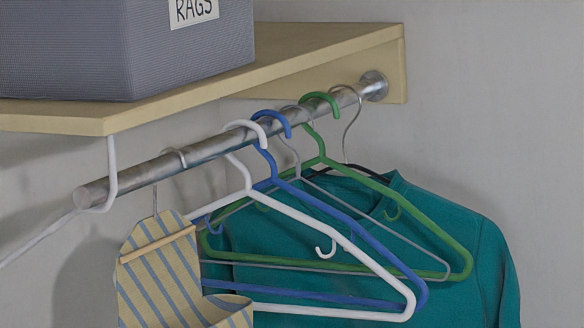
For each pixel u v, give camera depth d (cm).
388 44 202.4
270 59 177.4
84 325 195.8
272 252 206.4
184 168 164.4
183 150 165.0
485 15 196.6
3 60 160.4
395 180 194.9
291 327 206.4
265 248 206.9
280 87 212.5
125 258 161.8
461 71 200.0
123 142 201.1
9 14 158.6
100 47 154.0
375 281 198.8
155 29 156.8
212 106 219.3
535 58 194.3
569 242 197.3
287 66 176.6
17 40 158.9
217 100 220.4
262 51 184.4
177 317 172.0
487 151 200.6
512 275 190.0
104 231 198.5
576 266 197.5
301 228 203.5
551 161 196.2
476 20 197.4
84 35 154.6
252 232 207.2
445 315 194.9
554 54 192.9
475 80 199.3
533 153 197.3
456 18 198.8
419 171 206.4
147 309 166.7
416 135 205.5
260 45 189.7
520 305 202.9
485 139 200.4
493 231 190.2
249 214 206.4
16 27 158.6
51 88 158.2
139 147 204.3
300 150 215.6
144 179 157.8
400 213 187.9
